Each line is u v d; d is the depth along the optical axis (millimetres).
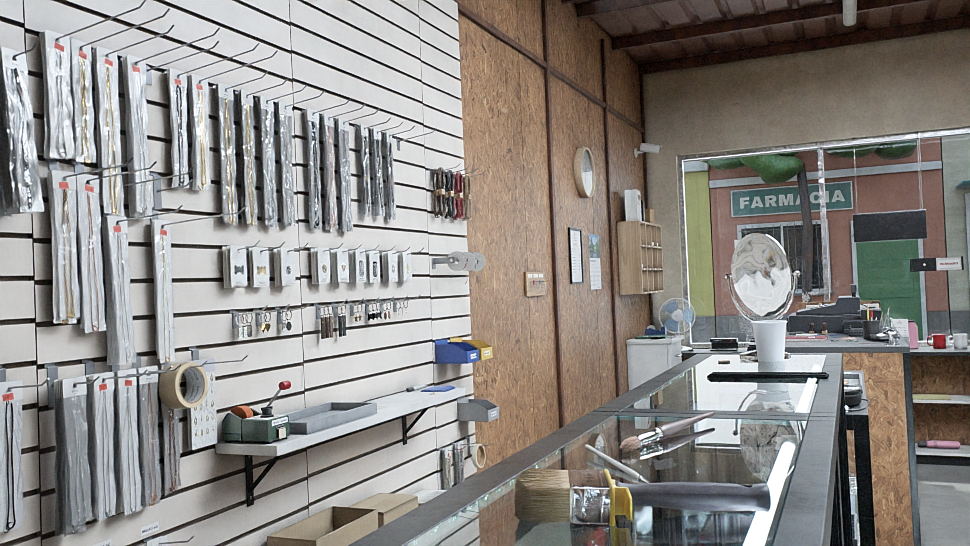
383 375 2781
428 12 3209
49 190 1638
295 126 2396
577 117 5097
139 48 1880
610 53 5896
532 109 4362
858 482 2103
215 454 2041
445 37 3338
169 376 1840
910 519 3873
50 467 1629
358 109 2470
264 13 2312
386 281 2780
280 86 2342
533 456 1001
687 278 6661
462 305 3371
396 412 2483
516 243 4064
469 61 3645
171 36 1971
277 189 2313
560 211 4714
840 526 1159
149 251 1878
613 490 708
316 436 2112
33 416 1600
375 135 2759
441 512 770
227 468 2078
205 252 2040
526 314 4146
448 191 3218
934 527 4329
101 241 1775
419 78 3116
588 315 5124
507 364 3889
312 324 2428
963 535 4188
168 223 1876
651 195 6706
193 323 1992
